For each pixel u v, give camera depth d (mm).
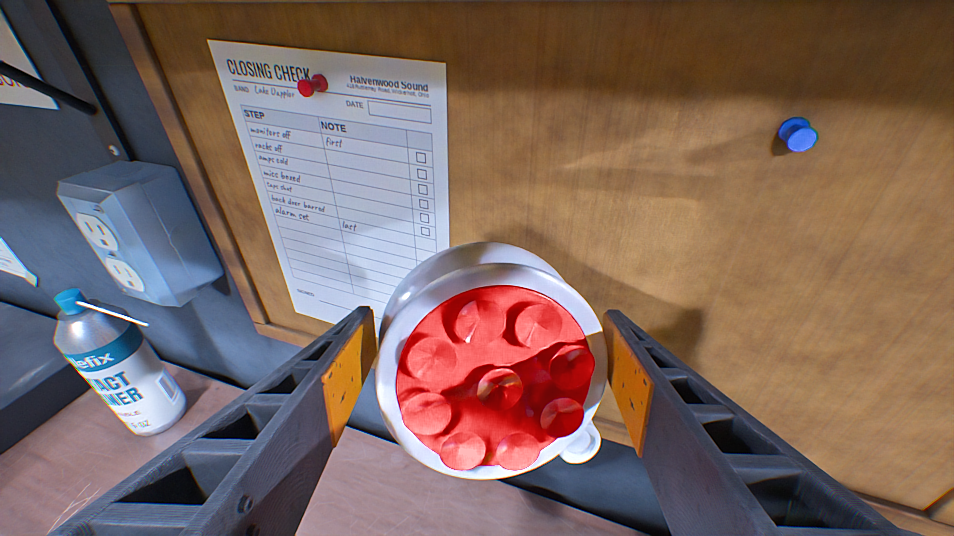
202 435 78
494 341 114
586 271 218
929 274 162
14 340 456
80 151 341
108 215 276
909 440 206
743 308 198
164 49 235
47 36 271
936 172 144
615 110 169
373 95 203
